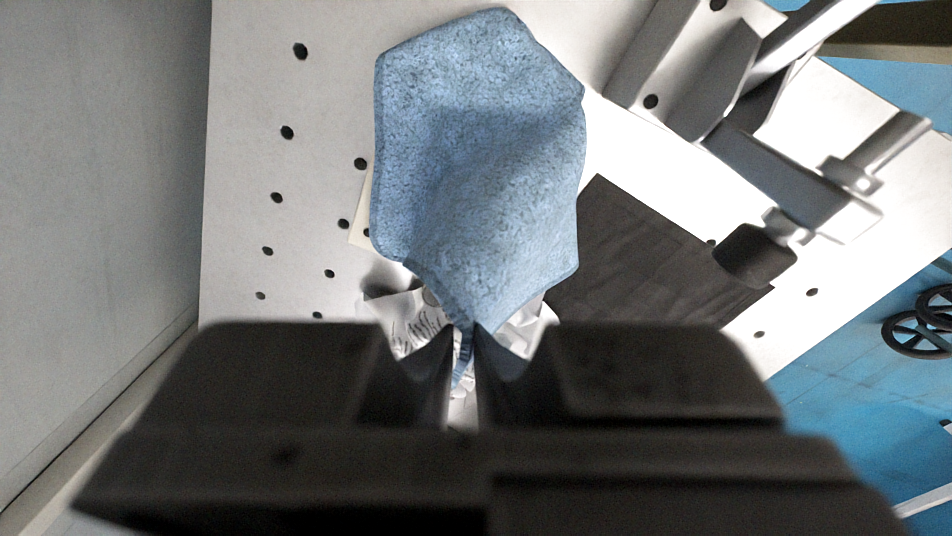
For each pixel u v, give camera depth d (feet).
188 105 1.182
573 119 0.604
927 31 0.953
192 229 1.479
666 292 0.930
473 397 1.213
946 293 3.718
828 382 4.648
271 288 1.005
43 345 1.001
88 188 0.947
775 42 0.440
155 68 1.003
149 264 1.303
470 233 0.486
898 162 0.738
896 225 0.810
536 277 0.725
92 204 0.977
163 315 1.518
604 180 0.786
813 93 0.680
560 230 0.693
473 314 0.467
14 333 0.905
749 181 0.397
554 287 0.944
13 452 1.044
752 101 0.496
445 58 0.626
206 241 0.933
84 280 1.050
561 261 0.777
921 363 4.390
